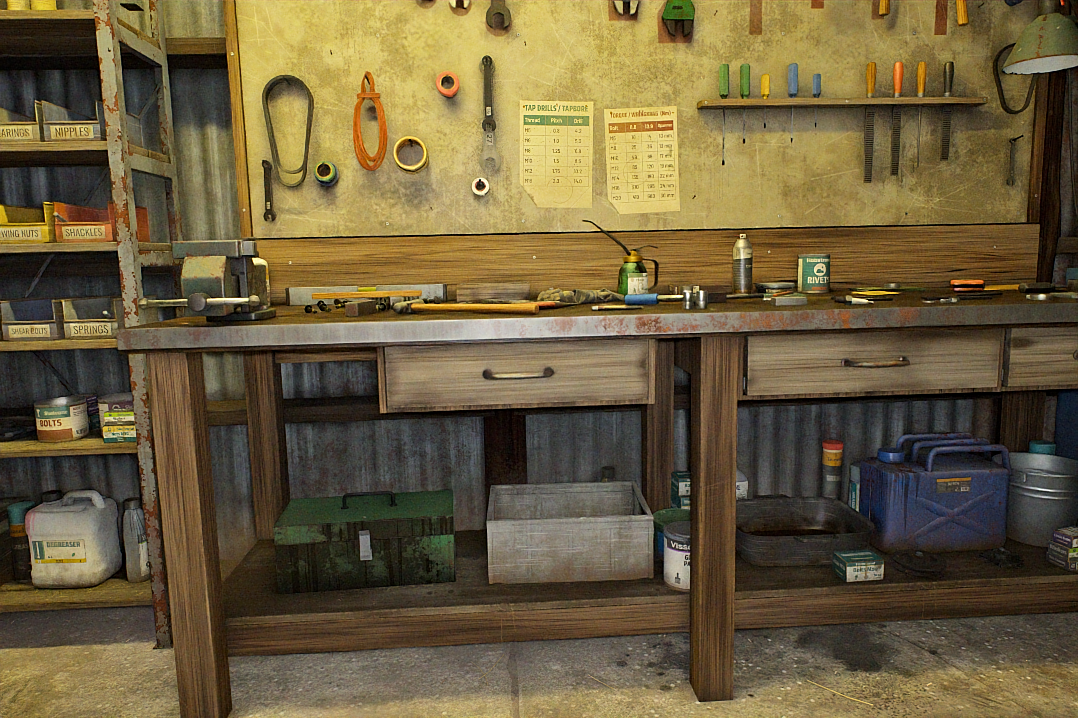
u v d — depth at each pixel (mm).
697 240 2143
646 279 2017
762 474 2452
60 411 1884
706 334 1479
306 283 2087
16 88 2136
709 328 1473
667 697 1652
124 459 2309
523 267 2120
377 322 1429
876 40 2102
